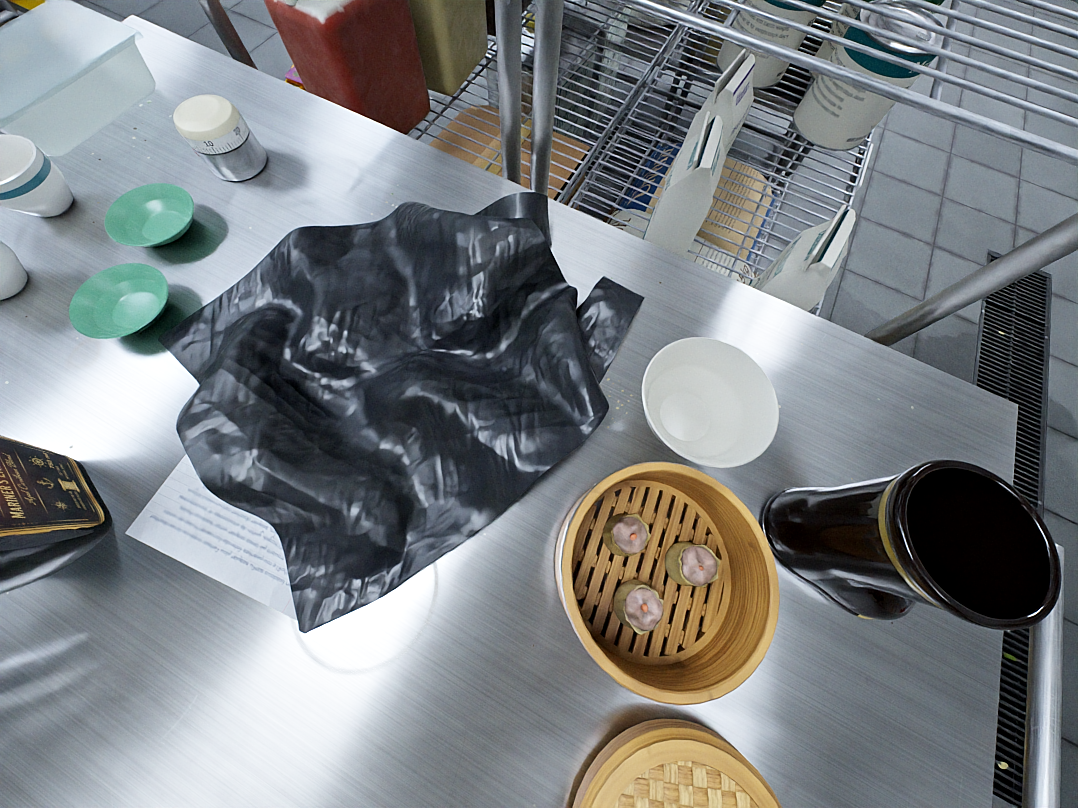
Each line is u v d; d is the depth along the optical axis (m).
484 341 0.366
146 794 0.256
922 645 0.309
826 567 0.279
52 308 0.374
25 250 0.395
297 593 0.298
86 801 0.253
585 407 0.308
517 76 0.398
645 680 0.247
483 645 0.294
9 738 0.262
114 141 0.452
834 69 0.277
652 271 0.424
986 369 1.343
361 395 0.349
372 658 0.288
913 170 1.664
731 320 0.407
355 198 0.440
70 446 0.330
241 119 0.409
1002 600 0.215
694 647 0.290
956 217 1.579
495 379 0.351
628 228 0.941
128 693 0.274
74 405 0.343
